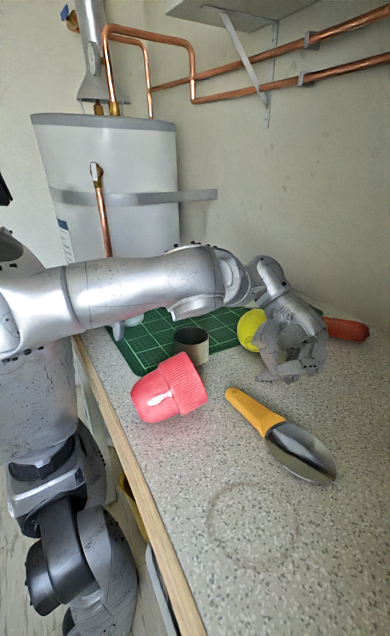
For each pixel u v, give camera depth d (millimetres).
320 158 795
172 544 318
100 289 287
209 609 278
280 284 458
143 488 363
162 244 1171
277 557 308
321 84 756
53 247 1509
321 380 527
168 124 1053
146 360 566
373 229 721
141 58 1407
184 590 288
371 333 660
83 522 520
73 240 1119
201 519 335
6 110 1258
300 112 817
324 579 297
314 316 440
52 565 482
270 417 436
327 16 720
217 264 327
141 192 1046
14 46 1213
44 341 298
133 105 1453
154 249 1152
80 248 1118
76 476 538
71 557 489
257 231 1056
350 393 501
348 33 689
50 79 1287
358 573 302
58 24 1248
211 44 1050
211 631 268
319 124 779
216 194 1185
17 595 1050
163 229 1153
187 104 1240
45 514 521
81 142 951
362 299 783
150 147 1014
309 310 443
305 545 317
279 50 790
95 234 1074
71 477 533
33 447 467
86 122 926
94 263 297
